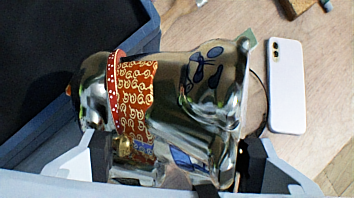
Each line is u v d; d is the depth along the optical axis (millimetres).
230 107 113
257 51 523
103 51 174
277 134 485
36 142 238
